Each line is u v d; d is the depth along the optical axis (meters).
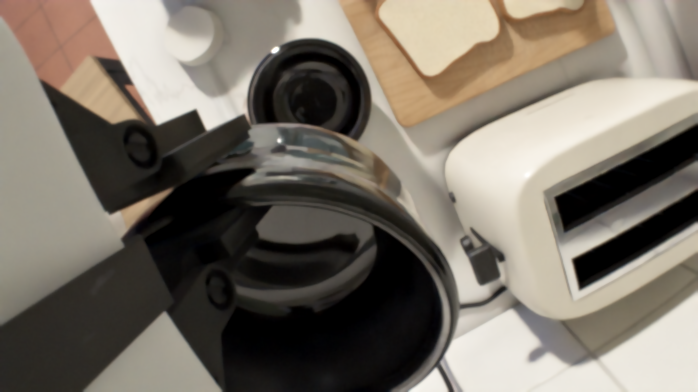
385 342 0.173
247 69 0.463
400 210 0.114
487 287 0.523
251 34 0.455
